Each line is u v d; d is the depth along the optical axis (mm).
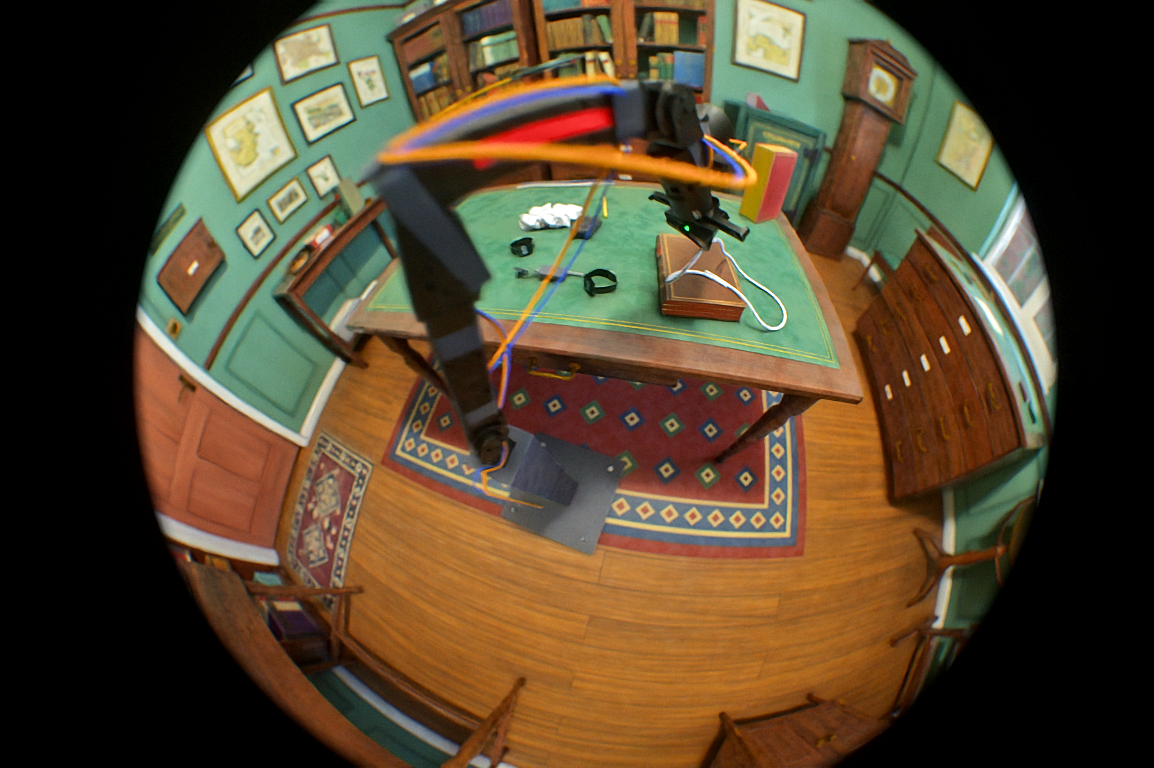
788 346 434
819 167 1337
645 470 1058
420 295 157
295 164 642
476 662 628
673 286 466
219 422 511
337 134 815
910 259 709
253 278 657
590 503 992
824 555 747
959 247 557
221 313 478
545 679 603
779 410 588
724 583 782
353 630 597
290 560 719
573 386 1282
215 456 445
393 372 1415
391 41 621
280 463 962
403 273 138
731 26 647
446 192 133
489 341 484
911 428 711
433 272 153
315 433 1210
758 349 435
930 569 447
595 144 169
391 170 88
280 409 963
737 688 492
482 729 255
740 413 1147
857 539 737
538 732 425
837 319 464
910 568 526
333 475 1060
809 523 842
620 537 925
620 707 514
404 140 82
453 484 1059
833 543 765
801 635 568
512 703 444
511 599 803
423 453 1138
